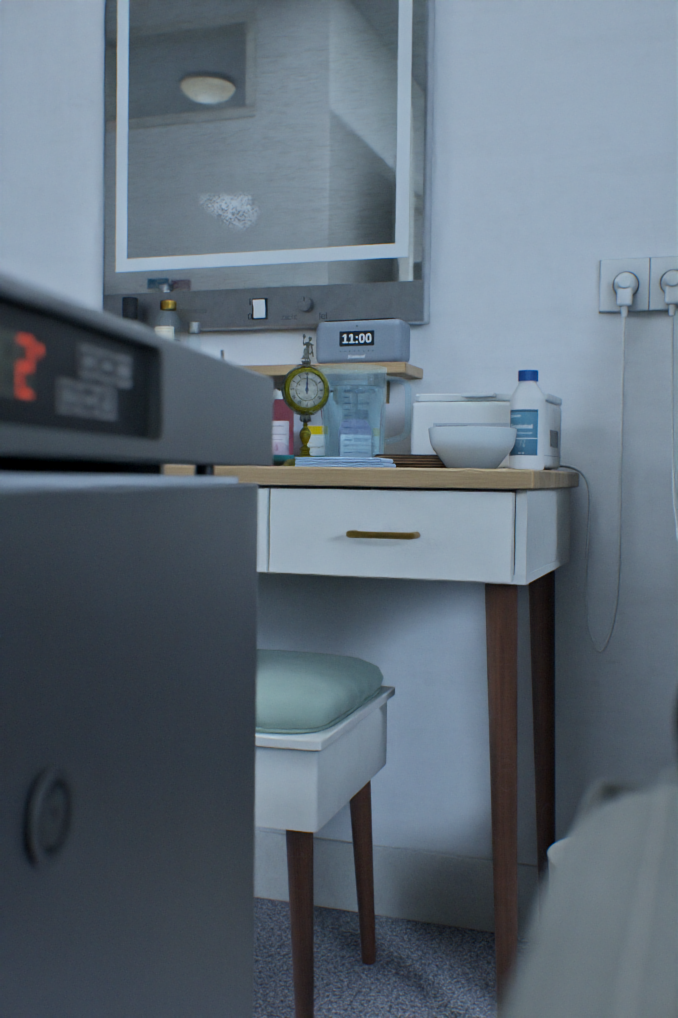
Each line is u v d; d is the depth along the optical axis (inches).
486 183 69.07
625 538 66.89
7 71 80.21
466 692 70.33
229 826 23.71
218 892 22.94
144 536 18.10
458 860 70.29
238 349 74.85
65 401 14.78
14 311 13.31
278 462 66.21
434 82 69.98
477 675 70.07
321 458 55.41
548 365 68.12
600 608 67.47
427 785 71.32
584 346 67.38
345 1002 60.14
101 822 16.47
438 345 70.34
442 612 70.70
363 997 60.75
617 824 9.84
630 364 66.53
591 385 67.31
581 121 67.10
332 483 53.52
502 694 53.02
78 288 78.75
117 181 75.79
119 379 16.71
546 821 65.79
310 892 53.89
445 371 70.23
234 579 23.75
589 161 67.00
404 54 69.00
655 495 66.25
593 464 67.39
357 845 64.29
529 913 68.90
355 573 53.74
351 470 53.18
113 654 16.83
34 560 14.06
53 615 14.66
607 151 66.64
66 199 78.89
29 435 13.25
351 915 72.07
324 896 73.33
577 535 67.81
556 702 68.49
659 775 66.60
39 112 79.42
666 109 65.48
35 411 13.92
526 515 51.68
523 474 50.49
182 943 20.55
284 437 70.56
